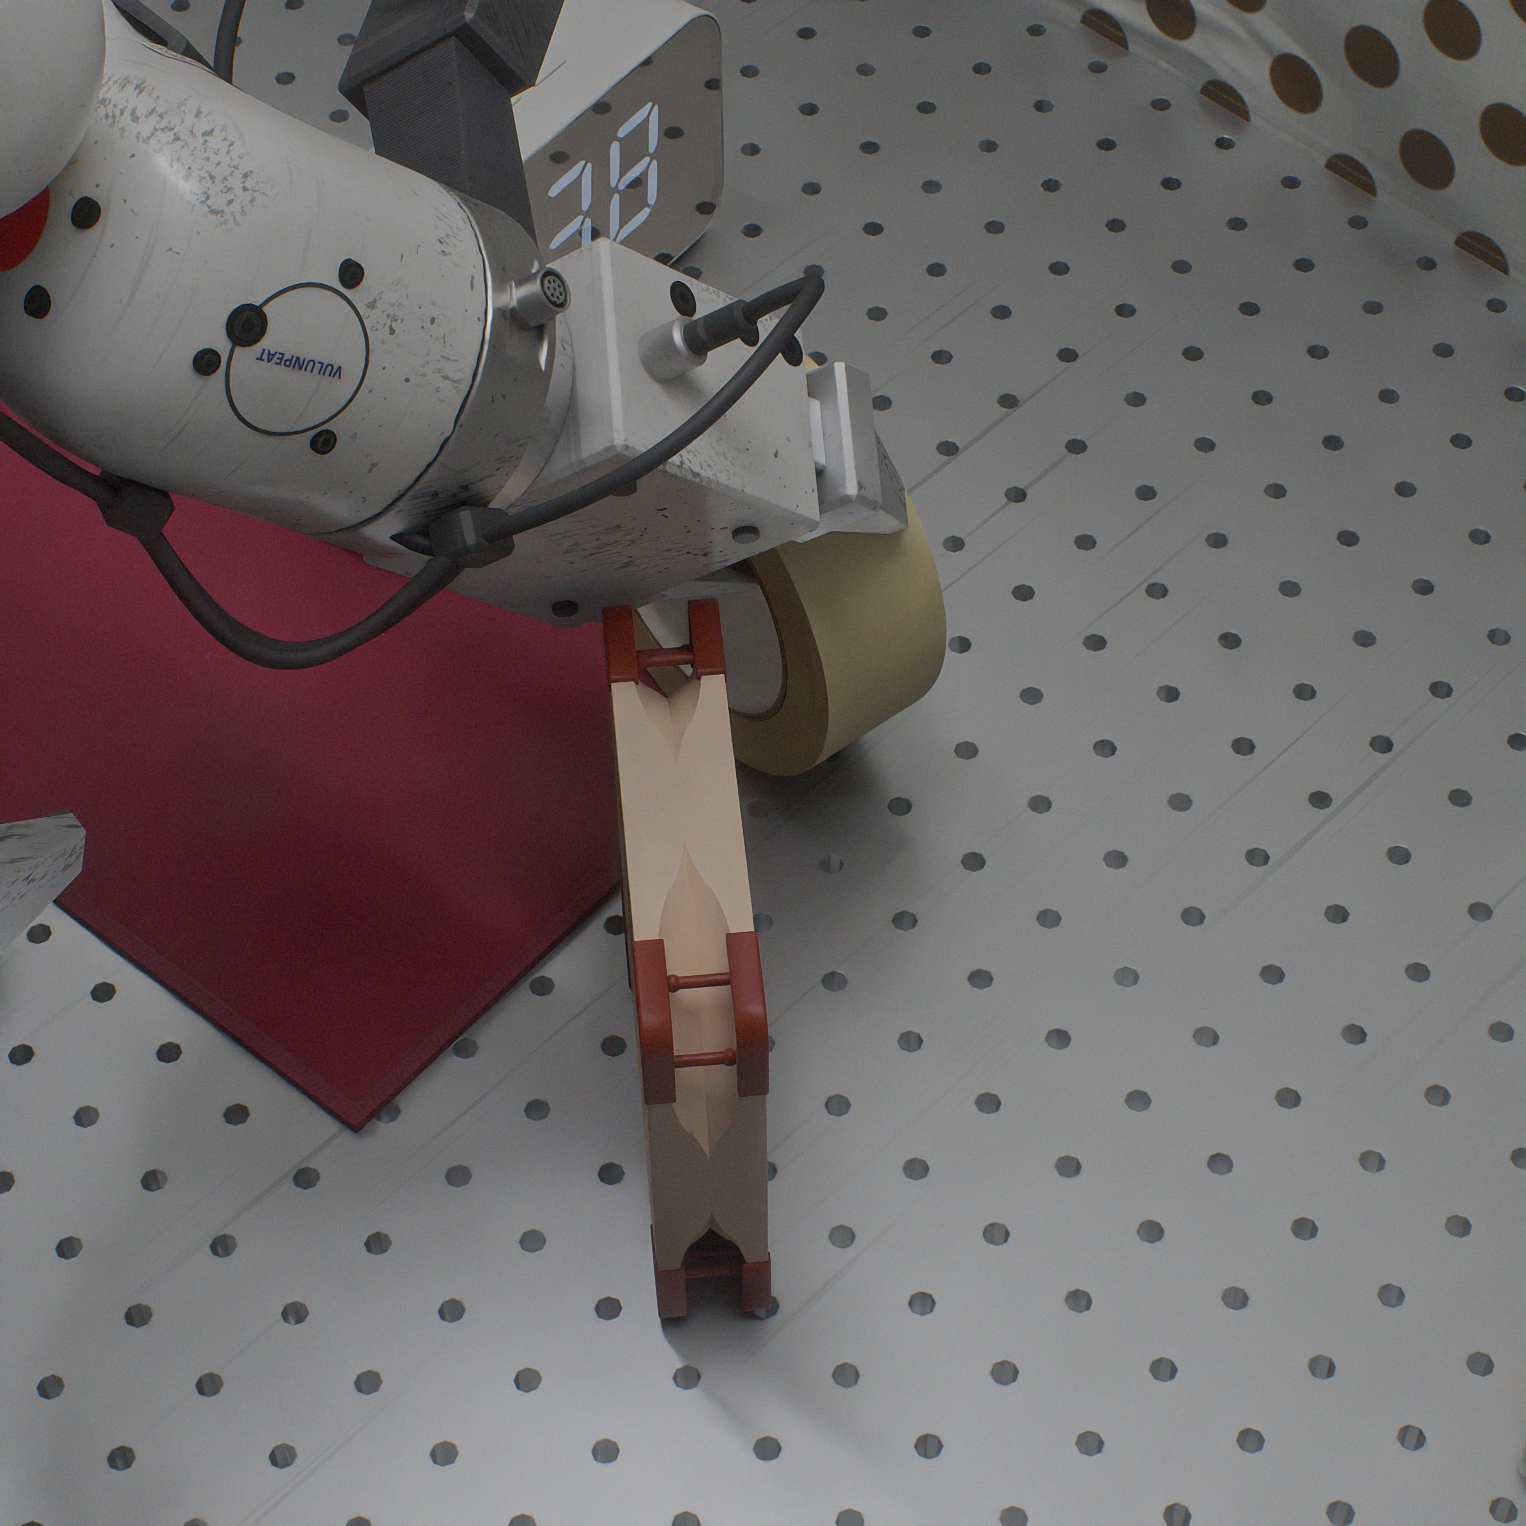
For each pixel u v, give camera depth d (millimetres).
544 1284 776
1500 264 983
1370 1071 811
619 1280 776
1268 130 1022
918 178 1011
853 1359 763
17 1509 741
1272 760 871
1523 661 891
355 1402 757
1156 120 1027
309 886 843
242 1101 807
